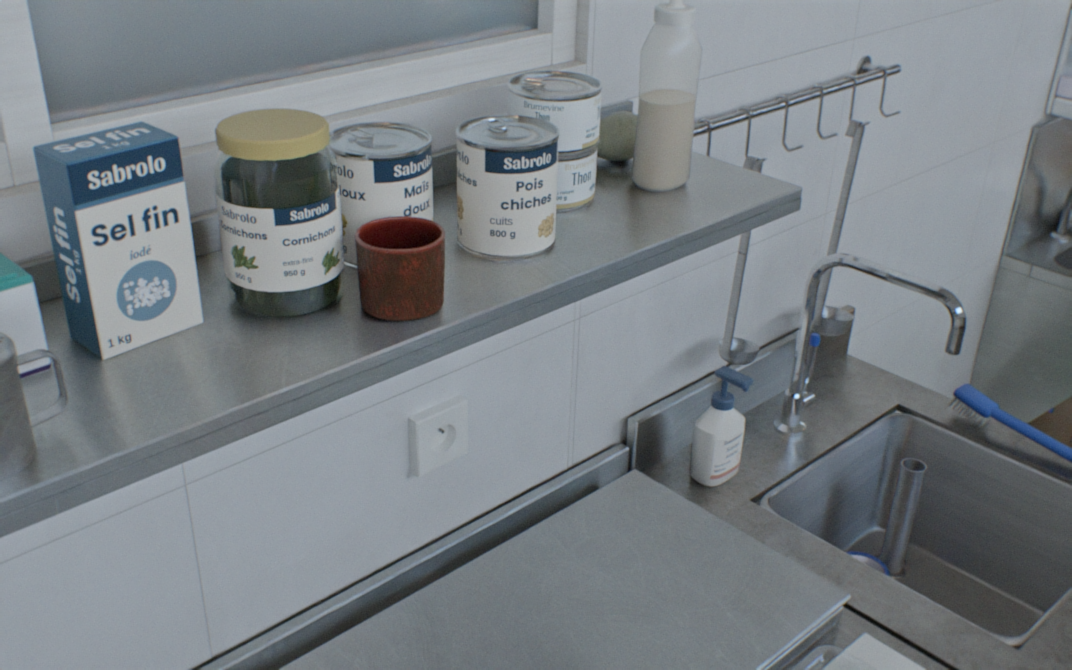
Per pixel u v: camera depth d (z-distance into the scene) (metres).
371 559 1.452
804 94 1.652
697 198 1.262
